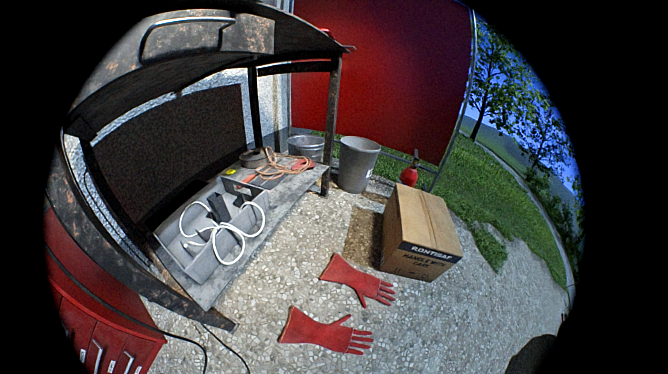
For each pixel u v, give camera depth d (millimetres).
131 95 97
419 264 576
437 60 406
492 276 624
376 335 505
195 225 517
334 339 490
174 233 464
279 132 1318
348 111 949
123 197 387
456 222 955
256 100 738
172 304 227
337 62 447
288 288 634
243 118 895
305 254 750
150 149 445
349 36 520
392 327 522
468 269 681
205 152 766
